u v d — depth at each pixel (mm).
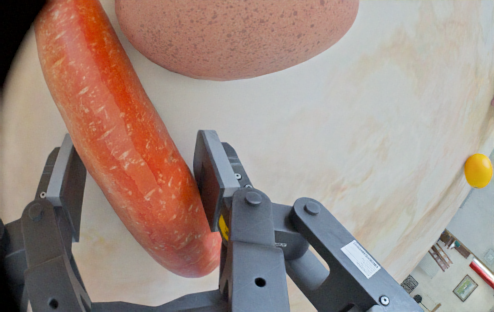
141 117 73
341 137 180
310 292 84
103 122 62
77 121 58
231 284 52
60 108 55
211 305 52
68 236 60
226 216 82
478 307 3983
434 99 229
